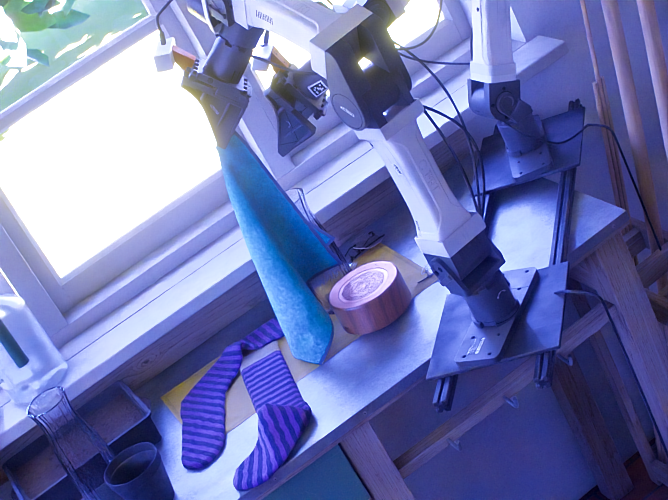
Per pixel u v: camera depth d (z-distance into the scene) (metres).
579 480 2.713
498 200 2.151
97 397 2.118
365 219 2.288
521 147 2.155
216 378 2.082
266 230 1.928
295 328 1.969
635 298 2.021
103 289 2.270
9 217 2.178
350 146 2.348
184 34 2.220
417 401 2.484
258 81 2.303
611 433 2.715
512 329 1.767
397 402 2.466
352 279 2.043
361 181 2.208
